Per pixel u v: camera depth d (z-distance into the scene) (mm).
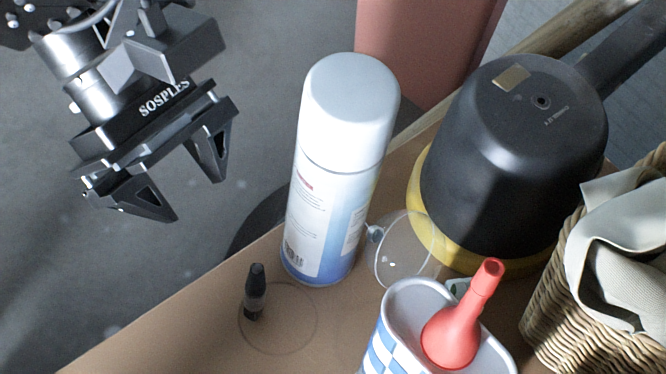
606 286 566
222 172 668
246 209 1754
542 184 671
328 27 2029
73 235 1681
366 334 742
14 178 1729
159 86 625
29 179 1732
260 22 2012
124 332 718
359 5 1843
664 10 754
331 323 743
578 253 566
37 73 1865
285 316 742
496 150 666
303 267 736
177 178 1773
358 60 590
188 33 505
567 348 695
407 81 1900
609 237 562
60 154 1770
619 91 938
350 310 752
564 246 619
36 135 1786
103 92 610
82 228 1691
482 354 569
